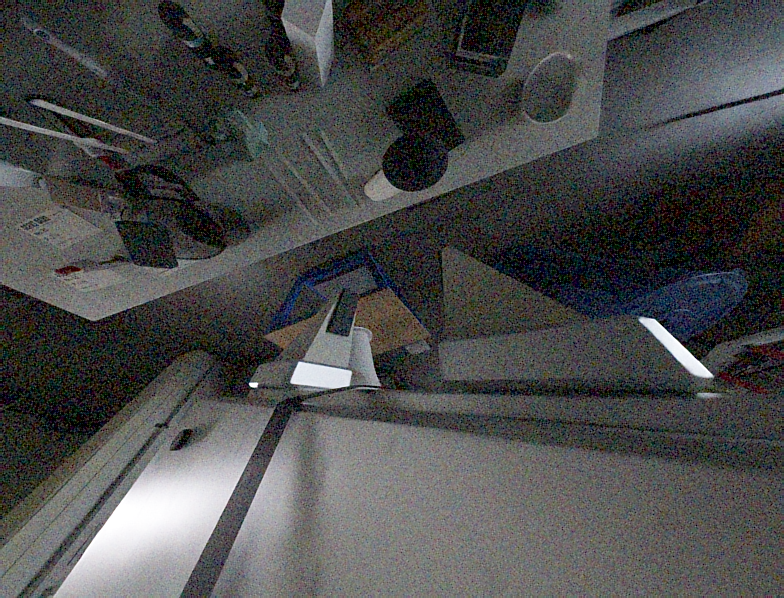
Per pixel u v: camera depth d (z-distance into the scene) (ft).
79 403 5.844
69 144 0.877
